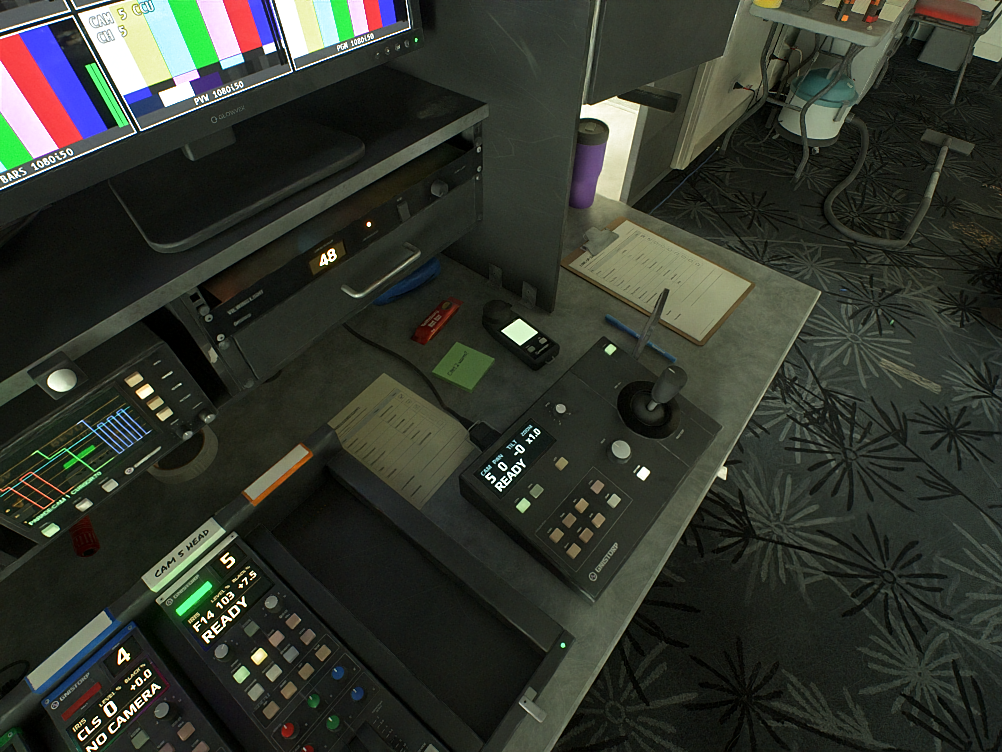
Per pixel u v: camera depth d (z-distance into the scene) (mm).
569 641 548
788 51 3237
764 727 1171
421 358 872
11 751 449
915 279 2160
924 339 1943
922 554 1426
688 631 1301
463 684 552
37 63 390
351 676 499
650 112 2109
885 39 2777
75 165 443
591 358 794
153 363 516
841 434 1672
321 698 478
